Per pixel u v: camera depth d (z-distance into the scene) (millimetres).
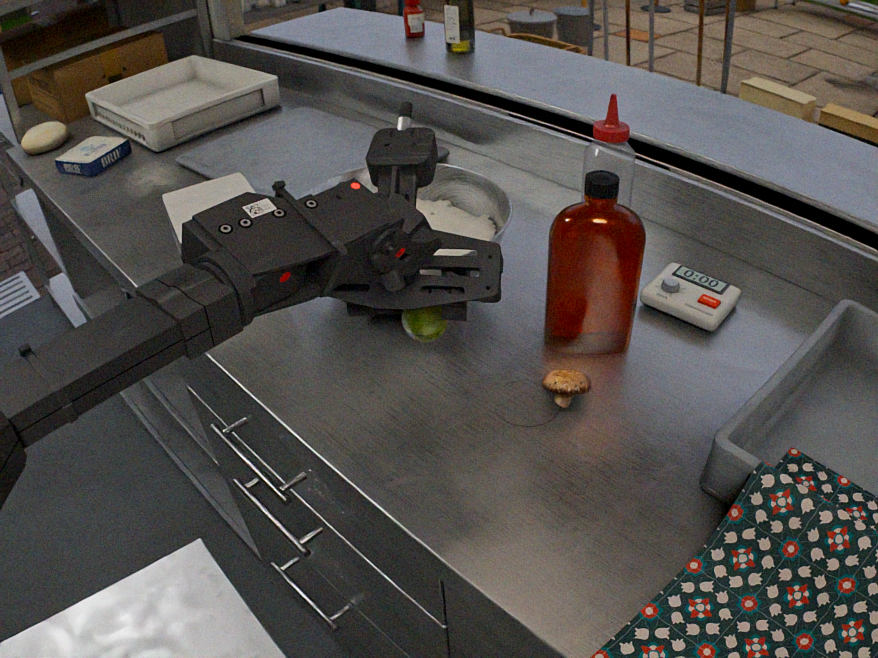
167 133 1269
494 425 685
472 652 705
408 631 847
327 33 1552
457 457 656
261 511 904
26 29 1755
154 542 1621
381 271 476
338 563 919
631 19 5354
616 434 665
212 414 1024
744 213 848
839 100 3869
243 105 1366
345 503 747
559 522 590
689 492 602
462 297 515
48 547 1601
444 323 624
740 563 526
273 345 800
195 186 947
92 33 1772
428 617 749
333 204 406
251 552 1512
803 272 821
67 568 1551
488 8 5722
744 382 708
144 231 1038
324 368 765
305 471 798
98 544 1613
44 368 300
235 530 1521
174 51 1899
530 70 1242
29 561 1563
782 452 617
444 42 1420
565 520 591
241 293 353
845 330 712
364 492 628
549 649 500
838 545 476
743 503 536
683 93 1135
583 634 502
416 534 589
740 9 5723
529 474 634
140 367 322
